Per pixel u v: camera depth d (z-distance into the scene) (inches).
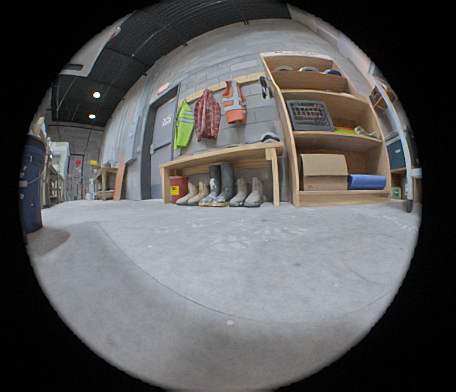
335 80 17.58
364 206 15.56
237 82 41.72
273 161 31.38
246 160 45.75
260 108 42.29
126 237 11.12
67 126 81.83
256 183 37.27
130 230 13.73
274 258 7.54
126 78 92.85
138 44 39.19
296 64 26.02
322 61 16.17
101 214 22.85
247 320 2.94
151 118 83.22
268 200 44.02
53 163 73.53
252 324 2.70
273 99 39.22
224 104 42.37
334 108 22.74
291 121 27.42
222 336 2.24
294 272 5.46
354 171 26.76
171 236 12.87
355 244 5.42
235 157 43.12
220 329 2.59
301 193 25.56
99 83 67.06
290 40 23.02
